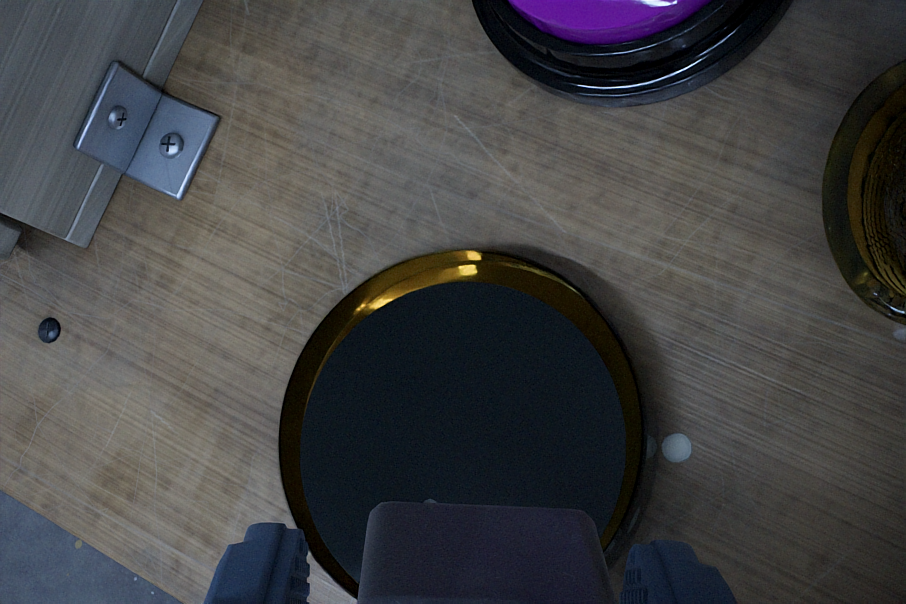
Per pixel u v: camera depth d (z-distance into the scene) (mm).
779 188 363
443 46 406
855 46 361
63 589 1479
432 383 374
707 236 368
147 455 426
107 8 405
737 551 354
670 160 375
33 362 448
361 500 377
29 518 1509
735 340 362
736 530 355
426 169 403
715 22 356
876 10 360
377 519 196
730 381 361
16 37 380
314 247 414
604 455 353
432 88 406
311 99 421
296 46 426
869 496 344
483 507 200
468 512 198
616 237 378
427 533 191
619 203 379
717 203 369
